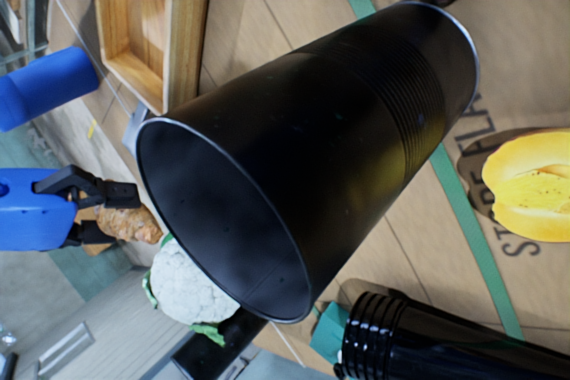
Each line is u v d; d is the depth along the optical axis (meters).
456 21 0.212
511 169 0.208
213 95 0.126
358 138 0.128
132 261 6.252
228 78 0.397
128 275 5.795
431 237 0.330
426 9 0.210
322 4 0.271
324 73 0.138
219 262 0.184
